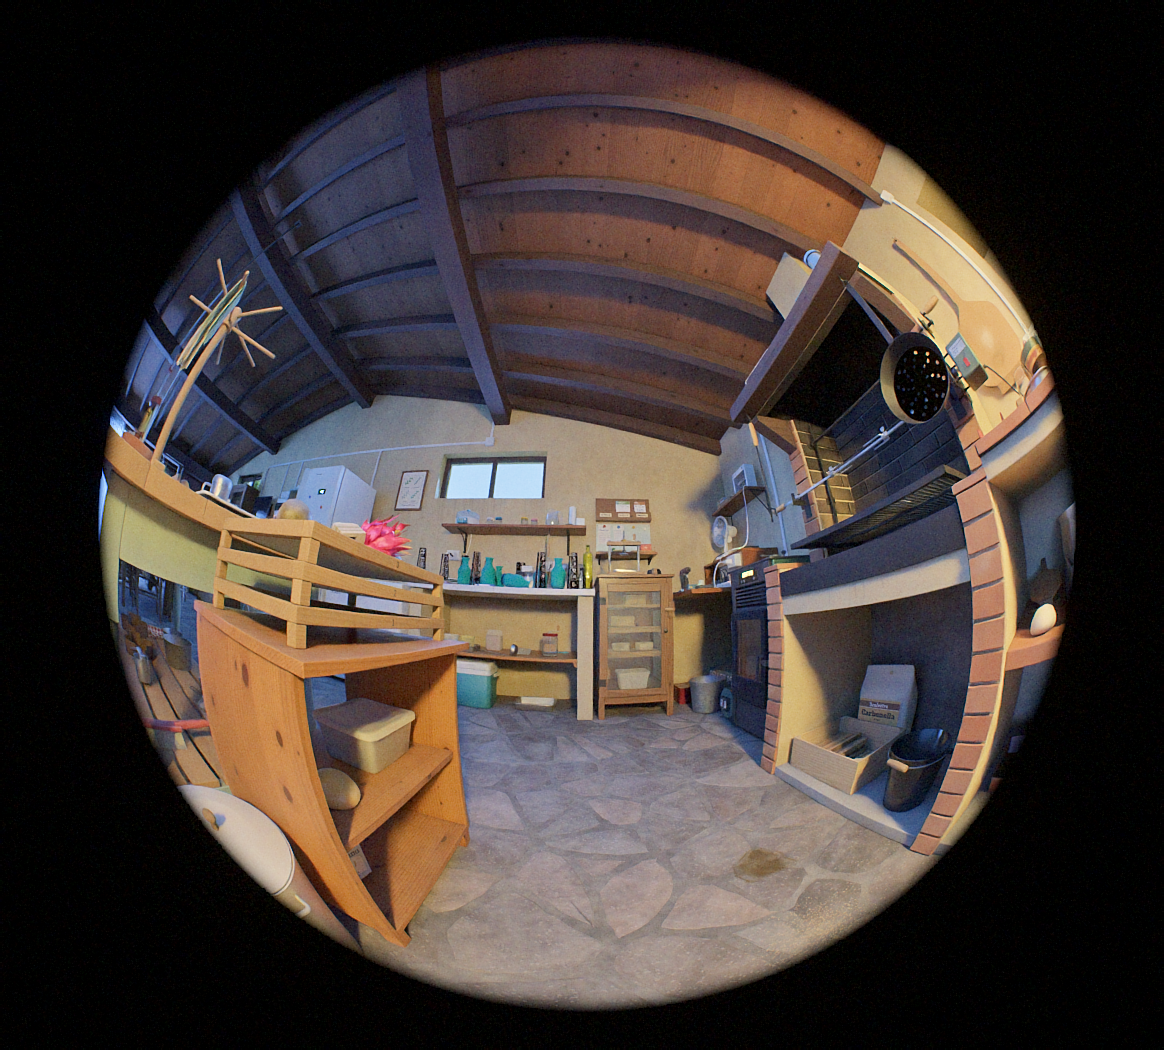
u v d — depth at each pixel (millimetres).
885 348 771
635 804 734
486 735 1338
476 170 810
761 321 1525
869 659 870
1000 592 136
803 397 1286
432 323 1999
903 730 434
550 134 594
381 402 3137
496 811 654
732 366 1887
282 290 1131
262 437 2557
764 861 306
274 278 954
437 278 1666
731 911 169
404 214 1044
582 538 2670
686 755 1101
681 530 2716
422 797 501
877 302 440
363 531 505
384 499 2737
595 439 2980
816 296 581
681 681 2307
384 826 361
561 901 277
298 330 1840
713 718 1560
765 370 969
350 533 469
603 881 355
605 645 1859
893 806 205
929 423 581
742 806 601
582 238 1308
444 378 2923
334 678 1651
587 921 210
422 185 689
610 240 1293
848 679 851
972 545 229
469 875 323
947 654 447
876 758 417
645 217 1090
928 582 354
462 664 1893
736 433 2536
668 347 1909
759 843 389
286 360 2024
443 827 445
